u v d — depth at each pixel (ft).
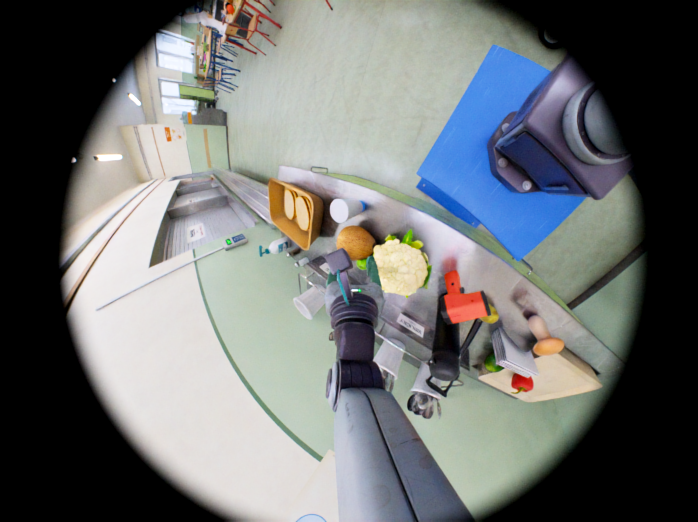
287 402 0.868
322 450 0.566
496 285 0.796
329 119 3.305
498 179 0.759
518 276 0.654
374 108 2.535
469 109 0.628
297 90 3.173
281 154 5.248
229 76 4.642
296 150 4.645
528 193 0.634
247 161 7.695
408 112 2.214
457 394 1.115
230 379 0.817
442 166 1.036
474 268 0.881
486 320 0.815
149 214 1.984
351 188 1.242
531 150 0.321
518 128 0.295
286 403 0.857
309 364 1.278
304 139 4.181
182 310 1.054
